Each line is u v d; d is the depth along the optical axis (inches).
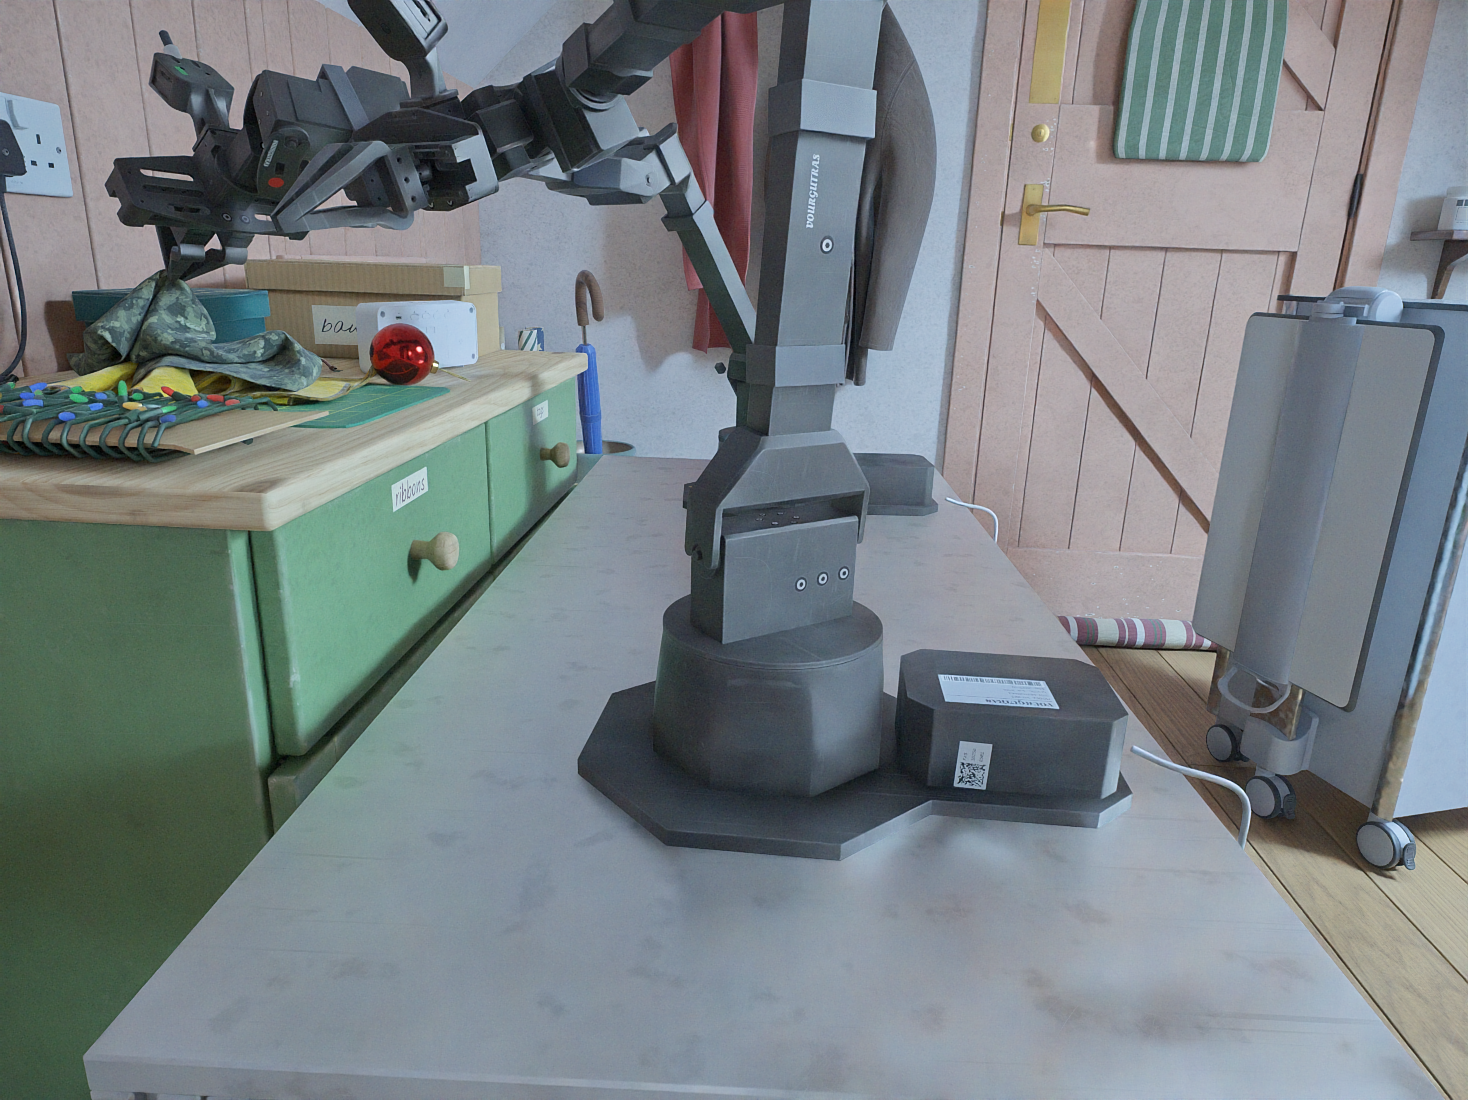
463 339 44.51
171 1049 13.26
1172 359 91.42
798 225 17.53
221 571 22.13
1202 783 69.84
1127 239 87.82
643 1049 13.53
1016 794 19.78
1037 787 19.76
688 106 83.68
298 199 22.94
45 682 23.24
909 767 20.32
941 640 28.79
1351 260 86.52
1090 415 93.38
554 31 85.45
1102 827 19.34
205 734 23.40
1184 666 90.42
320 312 46.26
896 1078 13.19
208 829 24.20
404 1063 13.16
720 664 18.98
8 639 22.96
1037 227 87.80
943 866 17.90
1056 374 92.44
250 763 23.57
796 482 19.38
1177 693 84.52
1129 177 86.30
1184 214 86.93
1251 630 63.06
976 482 95.11
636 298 91.76
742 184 84.69
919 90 80.94
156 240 44.77
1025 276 89.24
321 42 59.16
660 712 20.57
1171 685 86.14
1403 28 81.03
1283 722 63.88
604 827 18.77
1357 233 85.84
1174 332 90.70
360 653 27.20
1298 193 85.89
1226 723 72.52
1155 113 83.21
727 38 80.97
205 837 24.27
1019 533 97.27
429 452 31.79
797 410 19.03
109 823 24.32
